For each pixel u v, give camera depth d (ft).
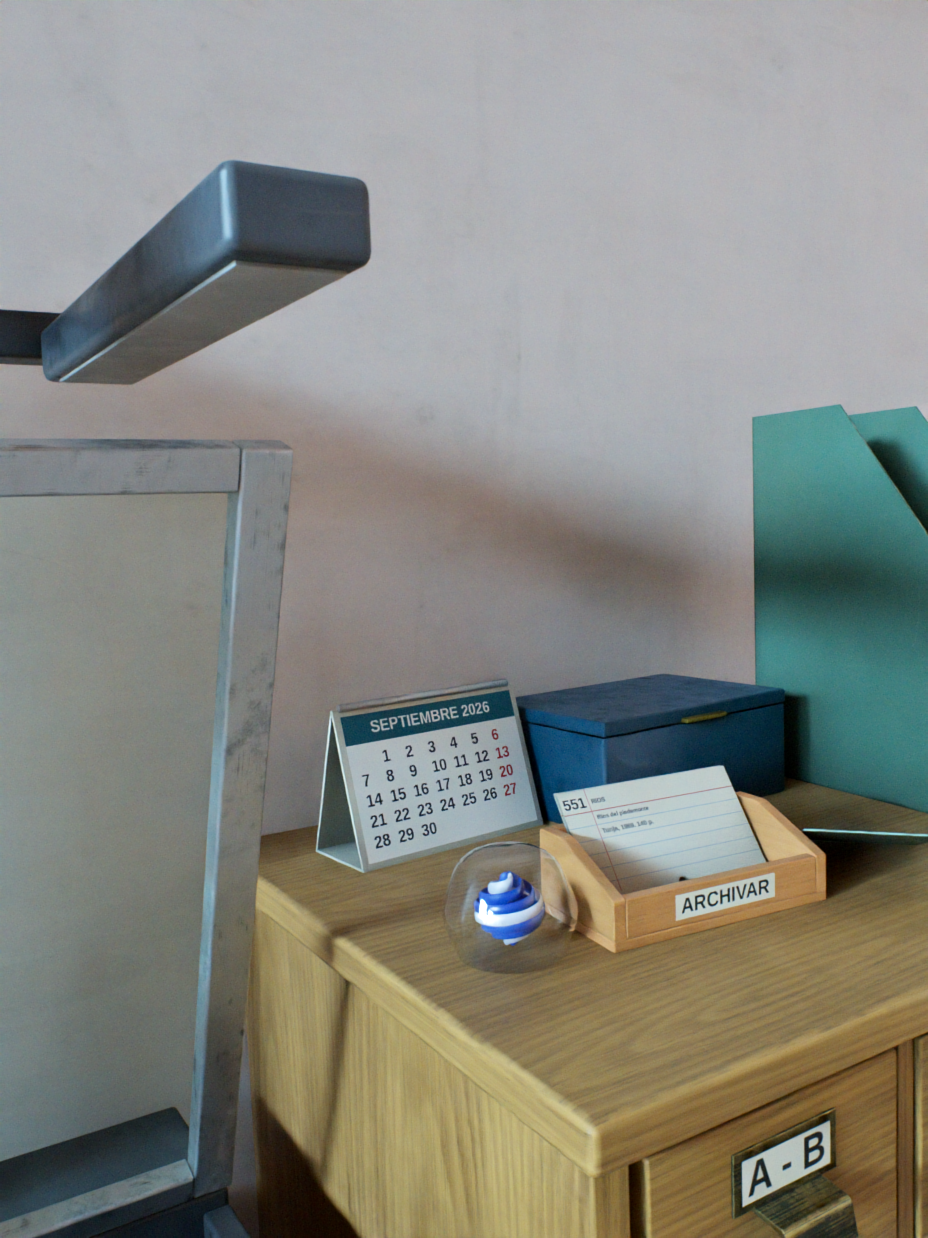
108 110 2.364
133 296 1.319
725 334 3.366
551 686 3.097
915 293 3.833
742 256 3.383
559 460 3.062
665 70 3.175
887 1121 1.731
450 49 2.797
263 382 2.588
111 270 1.401
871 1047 1.593
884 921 1.932
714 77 3.276
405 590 2.827
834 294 3.614
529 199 2.953
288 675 2.669
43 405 2.332
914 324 3.841
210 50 2.472
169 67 2.427
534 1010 1.636
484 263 2.891
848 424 2.712
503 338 2.937
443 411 2.853
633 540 3.223
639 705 2.659
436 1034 1.650
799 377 3.551
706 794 2.180
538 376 3.006
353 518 2.735
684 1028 1.560
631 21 3.098
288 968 2.328
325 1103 2.207
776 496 2.950
